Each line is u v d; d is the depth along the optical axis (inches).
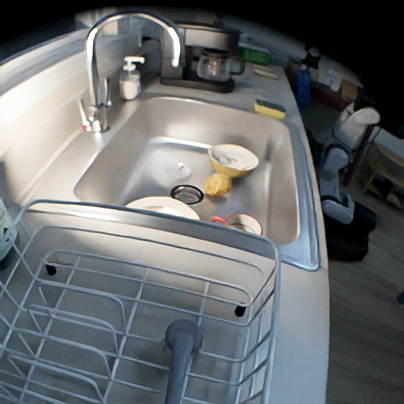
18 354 15.21
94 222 19.65
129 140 27.78
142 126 29.77
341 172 78.90
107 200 27.61
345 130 37.70
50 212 20.06
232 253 18.61
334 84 47.82
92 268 18.16
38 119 20.23
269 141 30.00
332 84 48.39
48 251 18.76
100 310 17.08
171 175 31.83
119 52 25.09
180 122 31.40
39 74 15.45
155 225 19.26
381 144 61.36
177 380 13.05
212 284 17.71
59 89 20.41
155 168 32.39
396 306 58.92
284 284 17.79
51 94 19.81
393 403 49.94
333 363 53.58
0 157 17.77
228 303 17.24
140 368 15.83
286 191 24.32
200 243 18.88
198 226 19.34
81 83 23.03
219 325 16.72
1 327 16.74
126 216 19.66
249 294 16.36
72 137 24.59
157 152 33.85
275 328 11.21
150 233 19.19
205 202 30.02
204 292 16.57
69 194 20.79
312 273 18.18
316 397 15.12
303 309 17.15
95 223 19.61
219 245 18.84
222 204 29.96
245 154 31.27
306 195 21.17
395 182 64.15
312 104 61.93
